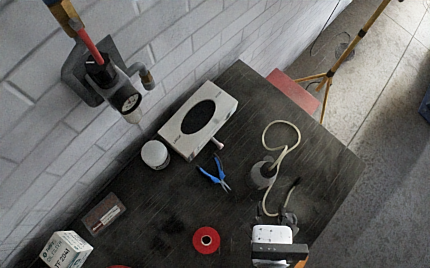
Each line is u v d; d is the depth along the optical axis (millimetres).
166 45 512
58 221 654
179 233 710
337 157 784
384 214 1591
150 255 688
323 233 1557
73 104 410
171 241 702
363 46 2028
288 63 1828
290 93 1310
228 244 703
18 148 361
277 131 807
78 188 630
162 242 701
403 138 1769
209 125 737
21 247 563
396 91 1898
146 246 696
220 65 829
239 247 700
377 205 1611
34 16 243
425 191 1640
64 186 563
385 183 1660
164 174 760
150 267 678
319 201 742
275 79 1334
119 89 374
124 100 369
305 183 758
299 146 793
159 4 402
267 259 500
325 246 1531
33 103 332
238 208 734
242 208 734
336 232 1558
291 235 584
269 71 1499
